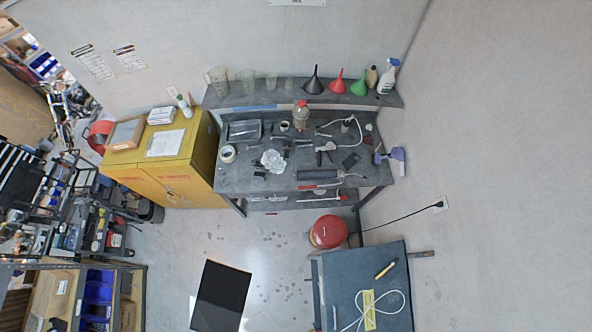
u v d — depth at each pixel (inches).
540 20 9.28
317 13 28.72
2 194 25.61
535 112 11.95
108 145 38.29
